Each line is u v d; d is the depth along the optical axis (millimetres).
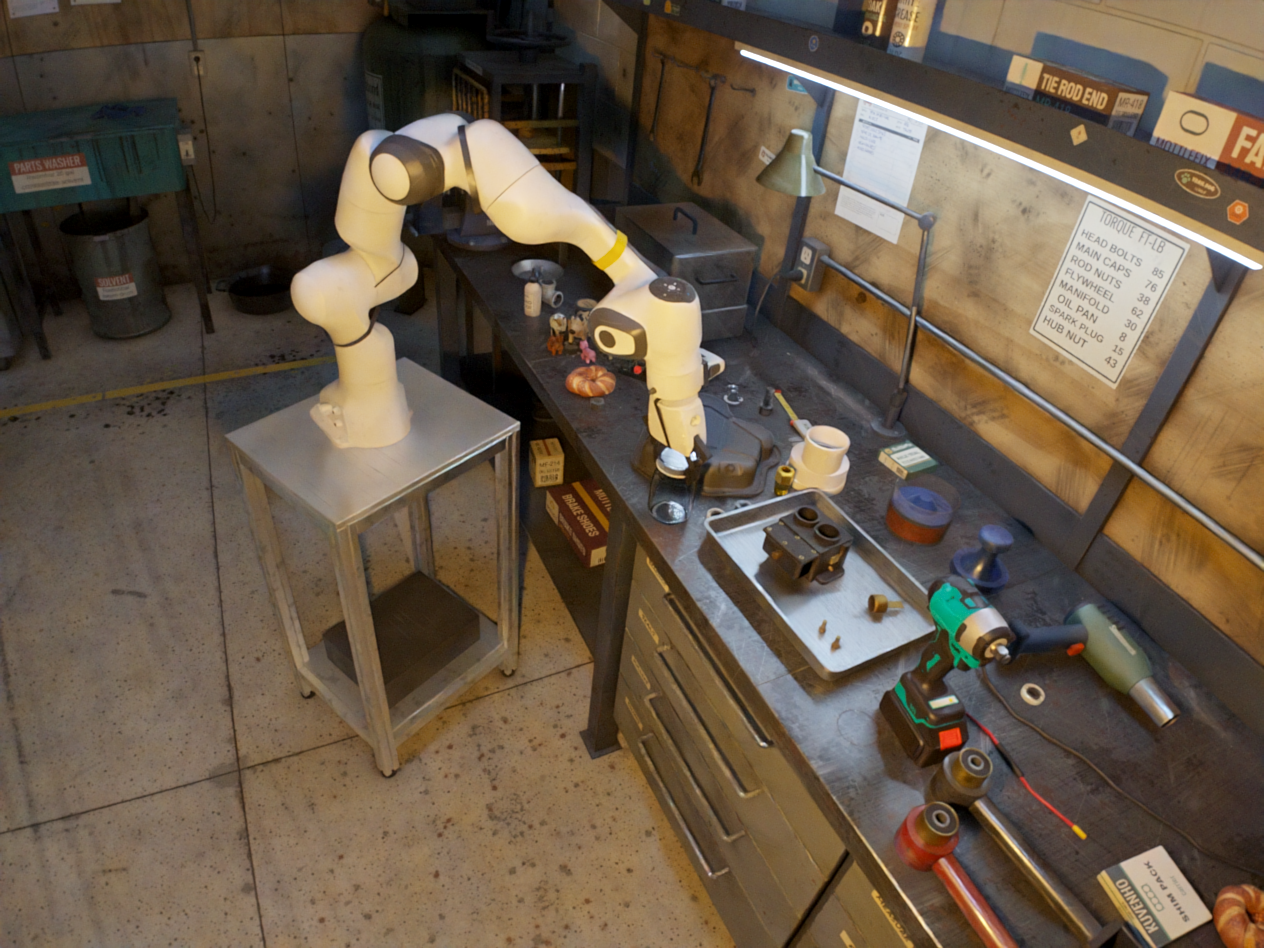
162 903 1576
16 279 3006
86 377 3169
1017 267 1386
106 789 1766
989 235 1427
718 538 1319
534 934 1630
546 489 2533
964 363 1548
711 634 1222
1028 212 1338
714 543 1337
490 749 1987
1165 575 1233
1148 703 1101
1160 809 1001
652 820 1872
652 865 1781
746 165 2073
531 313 1998
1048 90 1071
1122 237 1187
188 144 3043
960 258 1501
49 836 1649
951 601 954
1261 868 927
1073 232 1266
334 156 3895
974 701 1137
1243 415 1068
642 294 1122
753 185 2064
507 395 2994
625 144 2745
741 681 1162
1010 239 1386
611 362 1852
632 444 1587
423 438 1577
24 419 2897
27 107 3125
